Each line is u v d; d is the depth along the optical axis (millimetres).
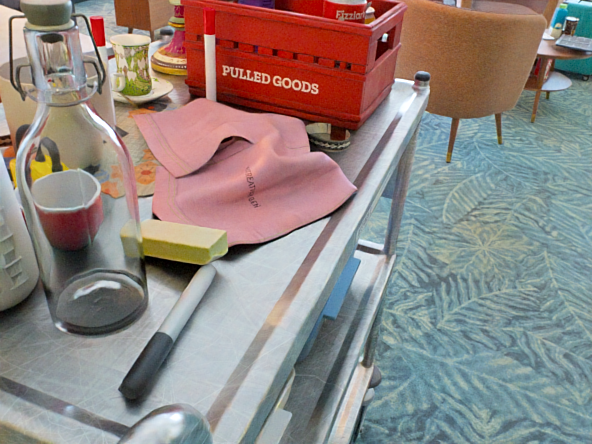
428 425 1434
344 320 924
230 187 545
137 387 346
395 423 1433
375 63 749
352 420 1133
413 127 787
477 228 2271
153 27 3881
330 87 727
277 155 560
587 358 1680
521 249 2161
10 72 310
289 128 685
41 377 363
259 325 418
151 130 694
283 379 390
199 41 775
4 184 380
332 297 895
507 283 1970
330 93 731
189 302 414
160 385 364
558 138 3155
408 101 849
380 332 1715
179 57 889
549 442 1416
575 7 3963
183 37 898
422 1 2500
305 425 744
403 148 734
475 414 1474
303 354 824
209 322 417
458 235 2216
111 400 352
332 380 807
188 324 414
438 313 1808
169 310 425
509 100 2742
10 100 548
